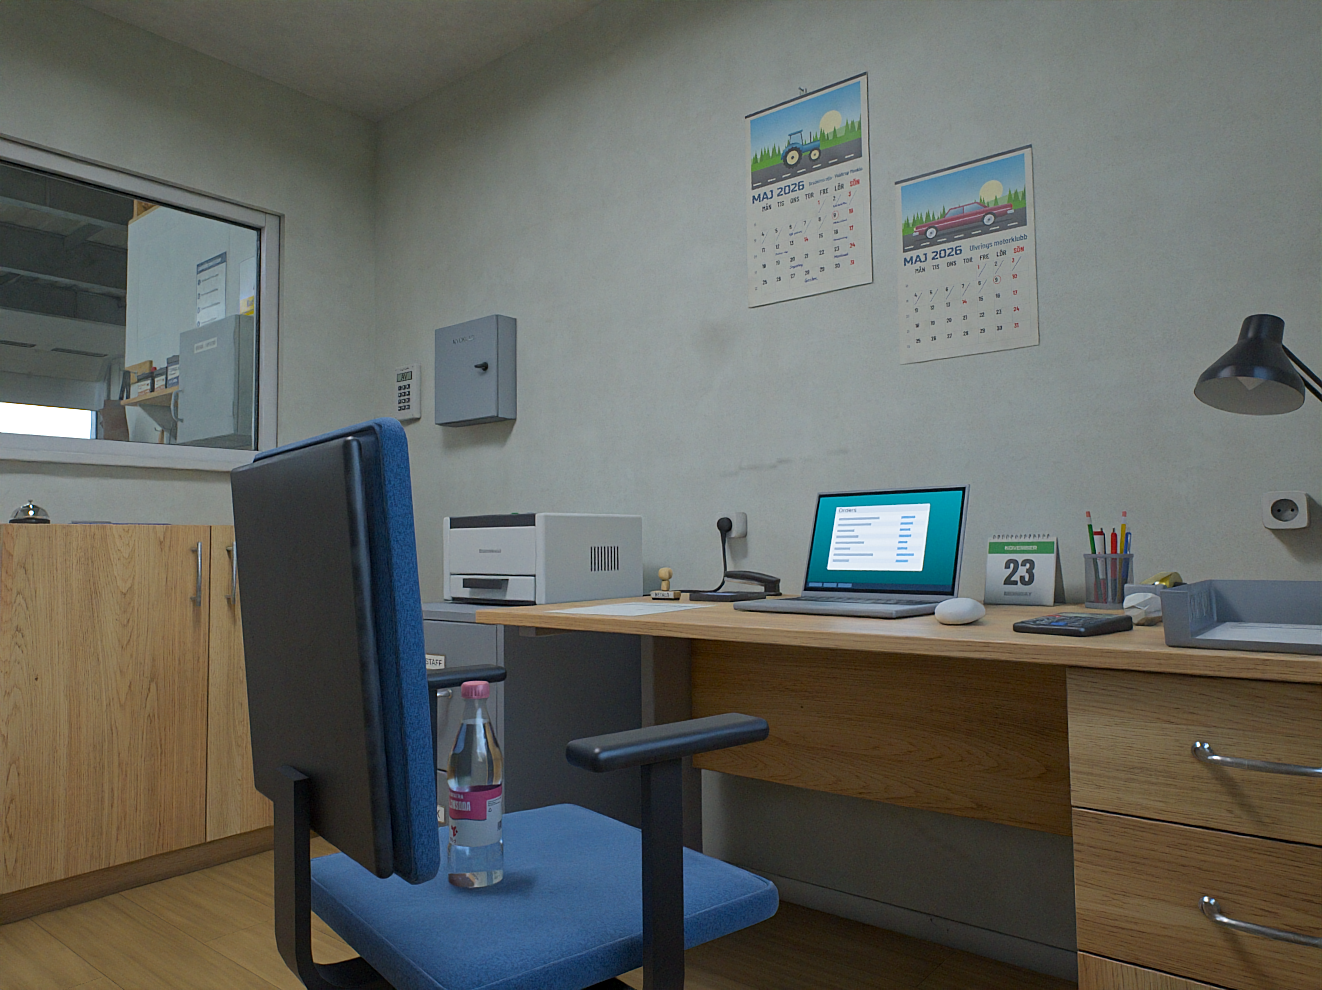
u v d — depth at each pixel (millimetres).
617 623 1545
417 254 3228
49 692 2145
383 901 1020
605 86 2669
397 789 827
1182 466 1686
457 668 1386
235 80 3015
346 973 985
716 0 2420
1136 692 1056
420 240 3219
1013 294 1893
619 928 951
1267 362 1274
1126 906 1054
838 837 2102
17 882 2079
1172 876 1026
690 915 992
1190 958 1012
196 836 2387
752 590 2277
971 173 1959
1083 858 1085
